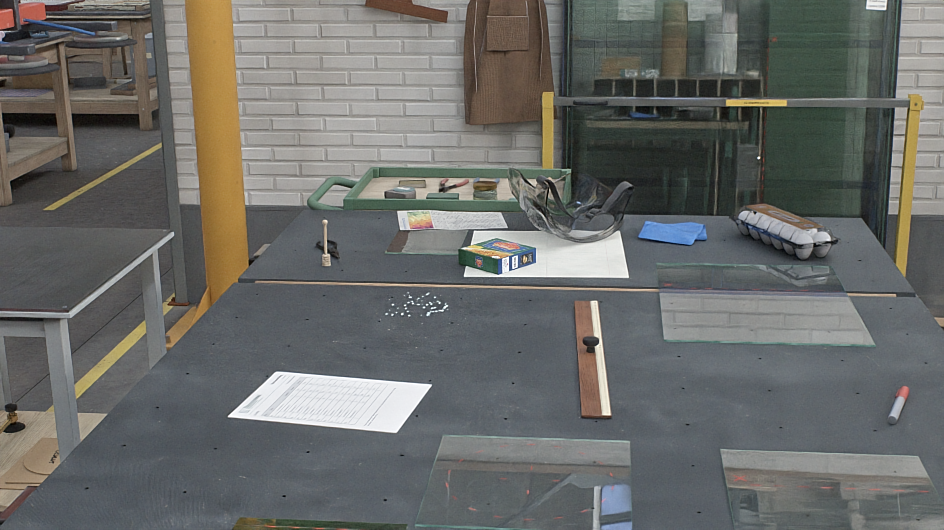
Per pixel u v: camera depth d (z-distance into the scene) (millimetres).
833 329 2498
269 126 5126
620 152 4789
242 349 2428
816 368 2299
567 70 4752
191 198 5250
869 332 2478
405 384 2245
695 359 2350
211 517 1781
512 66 4849
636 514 1775
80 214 6897
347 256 3030
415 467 1927
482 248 2945
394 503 1816
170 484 1882
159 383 2266
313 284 2819
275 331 2524
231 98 4737
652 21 4686
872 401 2150
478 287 2793
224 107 4722
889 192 4754
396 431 2052
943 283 5018
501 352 2396
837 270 2874
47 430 3492
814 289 2743
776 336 2451
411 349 2417
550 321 2563
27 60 2769
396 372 2304
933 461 1925
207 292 4941
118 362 4732
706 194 4783
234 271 4905
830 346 2406
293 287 2800
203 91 4694
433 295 2734
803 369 2294
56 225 6676
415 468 1924
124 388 4485
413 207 3491
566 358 2362
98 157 8359
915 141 4624
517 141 5034
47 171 7961
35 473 3217
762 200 4765
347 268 2936
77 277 3061
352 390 2221
